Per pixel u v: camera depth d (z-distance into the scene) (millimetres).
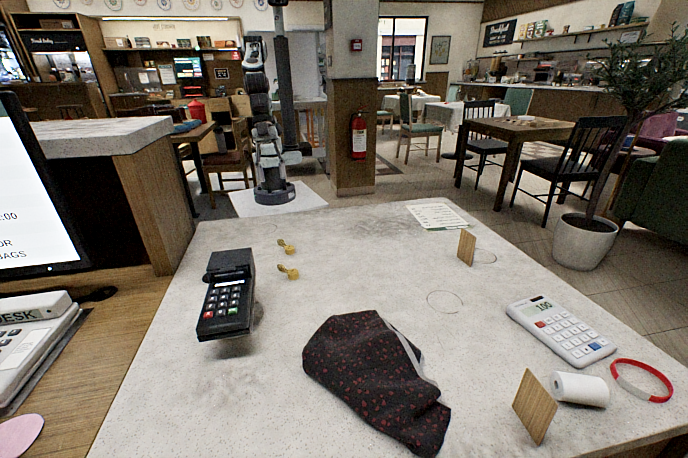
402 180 3704
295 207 1165
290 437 408
